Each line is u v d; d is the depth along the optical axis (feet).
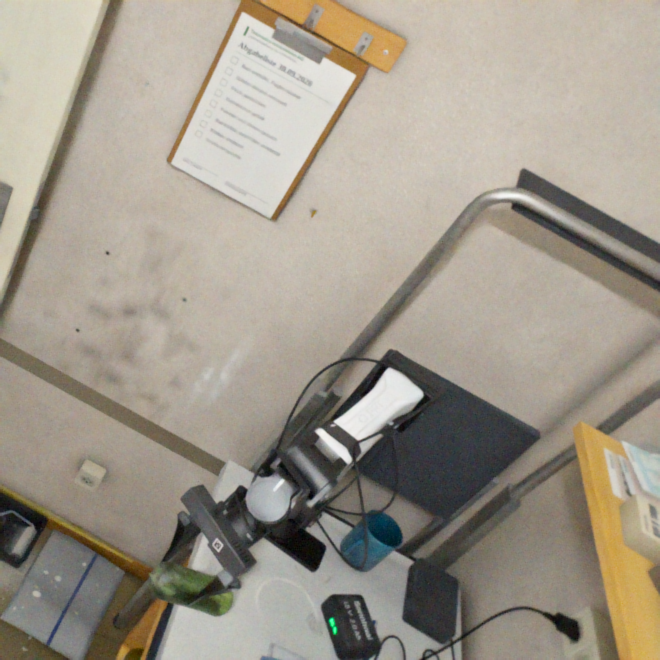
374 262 4.713
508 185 4.227
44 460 6.635
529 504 4.774
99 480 6.368
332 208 4.602
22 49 3.967
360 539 4.487
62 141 4.890
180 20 4.261
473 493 4.574
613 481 3.246
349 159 4.409
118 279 5.352
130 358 5.713
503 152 4.140
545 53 3.825
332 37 4.023
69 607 6.402
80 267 5.392
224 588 3.327
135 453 6.255
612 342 4.545
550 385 4.818
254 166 4.452
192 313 5.325
